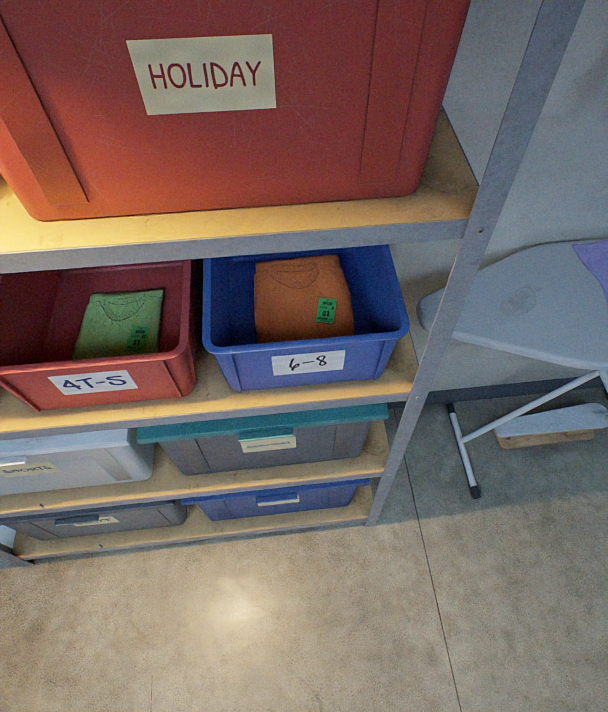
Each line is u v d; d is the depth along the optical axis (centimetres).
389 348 87.7
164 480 130.2
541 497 182.1
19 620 158.6
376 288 100.1
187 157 54.3
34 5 40.8
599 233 131.8
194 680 150.0
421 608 161.4
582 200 121.4
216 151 54.1
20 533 163.9
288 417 107.0
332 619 159.4
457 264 66.7
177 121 50.6
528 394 205.9
